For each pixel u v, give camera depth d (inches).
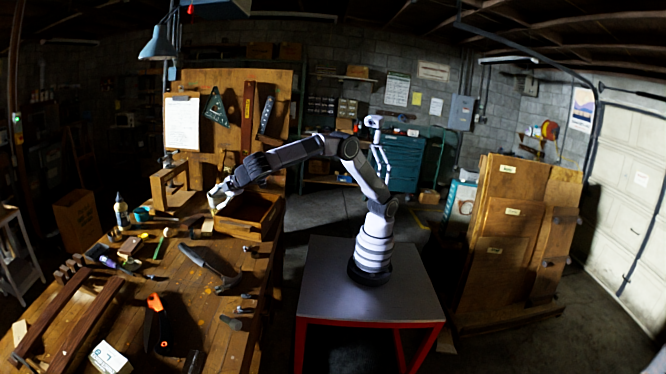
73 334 15.10
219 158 54.73
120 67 139.76
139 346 19.03
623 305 55.63
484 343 58.46
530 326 61.61
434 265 86.21
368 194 38.48
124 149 145.23
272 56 132.37
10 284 36.47
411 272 46.89
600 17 38.59
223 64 144.56
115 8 63.14
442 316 36.00
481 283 66.23
